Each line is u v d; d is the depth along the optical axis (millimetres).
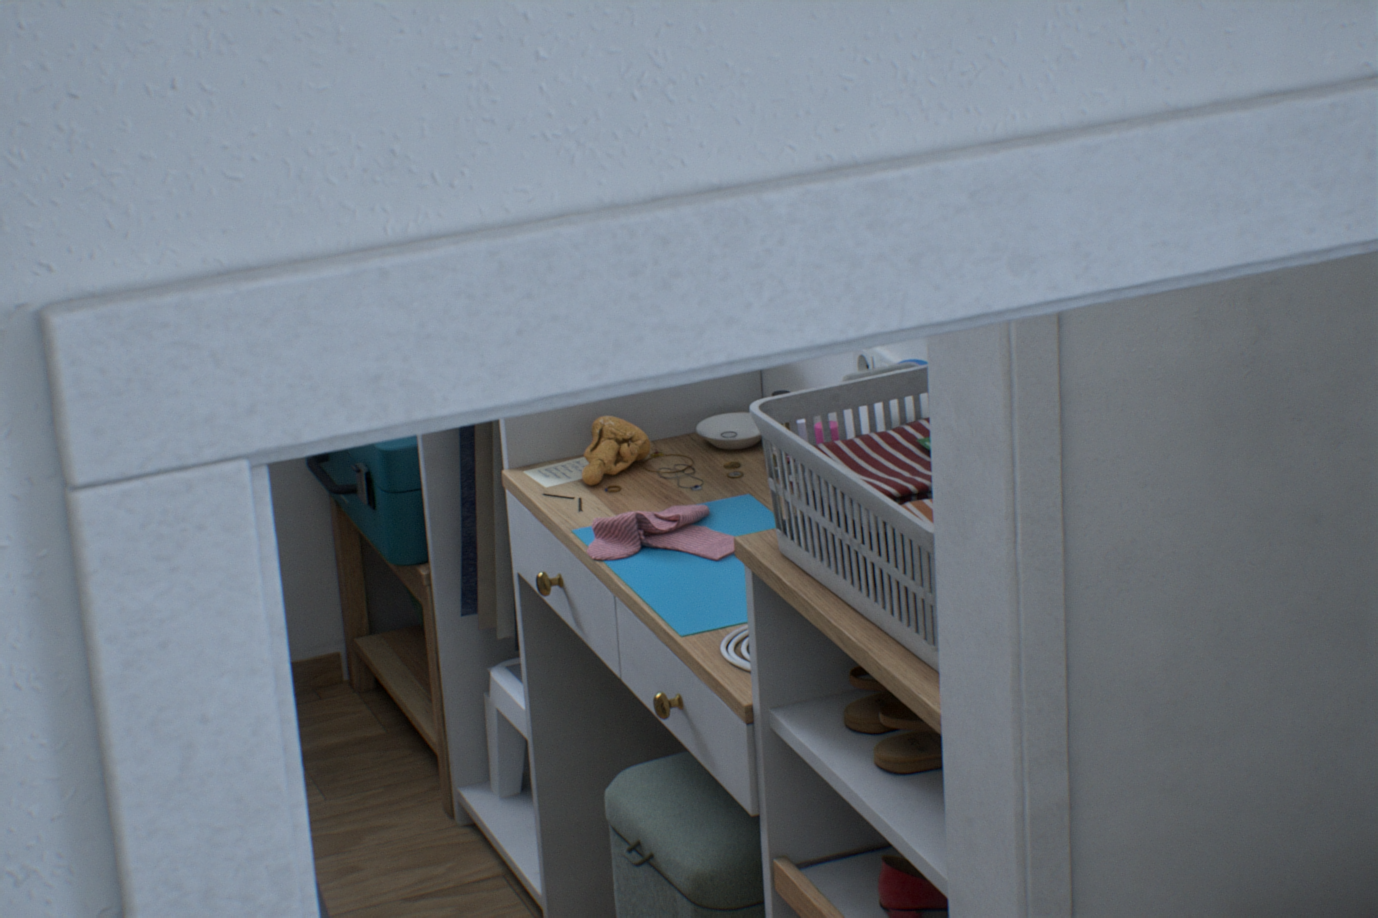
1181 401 2858
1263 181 1073
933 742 3553
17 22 918
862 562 3372
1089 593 2885
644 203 1005
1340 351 2905
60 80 928
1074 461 2836
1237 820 3026
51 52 924
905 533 3243
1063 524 2852
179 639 980
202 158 950
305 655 5669
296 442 975
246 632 988
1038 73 1045
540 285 988
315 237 971
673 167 1007
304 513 5585
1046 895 2960
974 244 1040
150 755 989
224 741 996
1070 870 2961
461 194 984
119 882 1008
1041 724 2899
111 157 940
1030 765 2908
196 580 977
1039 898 2958
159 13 932
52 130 931
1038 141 1042
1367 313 2903
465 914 4875
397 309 974
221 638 985
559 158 992
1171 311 2825
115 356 945
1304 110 1071
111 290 952
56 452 962
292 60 951
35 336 948
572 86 986
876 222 1025
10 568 967
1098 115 1058
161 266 956
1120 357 2820
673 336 1011
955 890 3095
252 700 996
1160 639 2929
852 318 1032
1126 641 2916
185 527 970
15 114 926
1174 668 2945
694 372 1032
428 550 5050
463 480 4914
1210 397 2868
